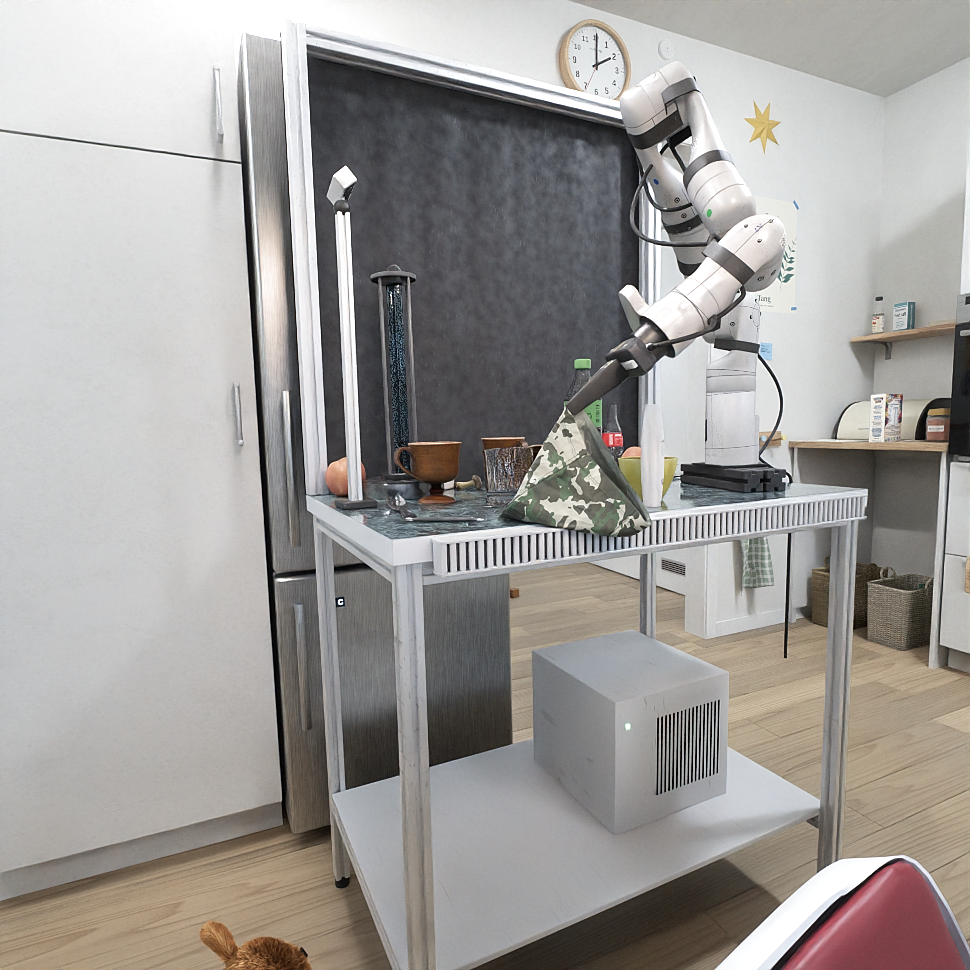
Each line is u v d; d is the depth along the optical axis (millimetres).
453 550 739
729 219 833
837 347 3016
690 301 796
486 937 933
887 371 3082
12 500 1217
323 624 1273
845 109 2892
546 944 1185
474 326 1419
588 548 826
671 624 3040
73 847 1316
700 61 2525
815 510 1021
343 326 1007
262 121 1290
